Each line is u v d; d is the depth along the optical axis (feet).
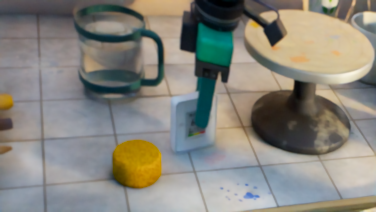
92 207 2.693
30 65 3.472
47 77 3.410
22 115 3.106
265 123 3.336
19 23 3.813
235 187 2.972
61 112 3.185
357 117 3.676
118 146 2.879
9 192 2.672
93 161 2.931
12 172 2.772
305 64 3.053
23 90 3.274
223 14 2.746
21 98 3.216
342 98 3.819
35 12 3.942
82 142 3.026
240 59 3.969
